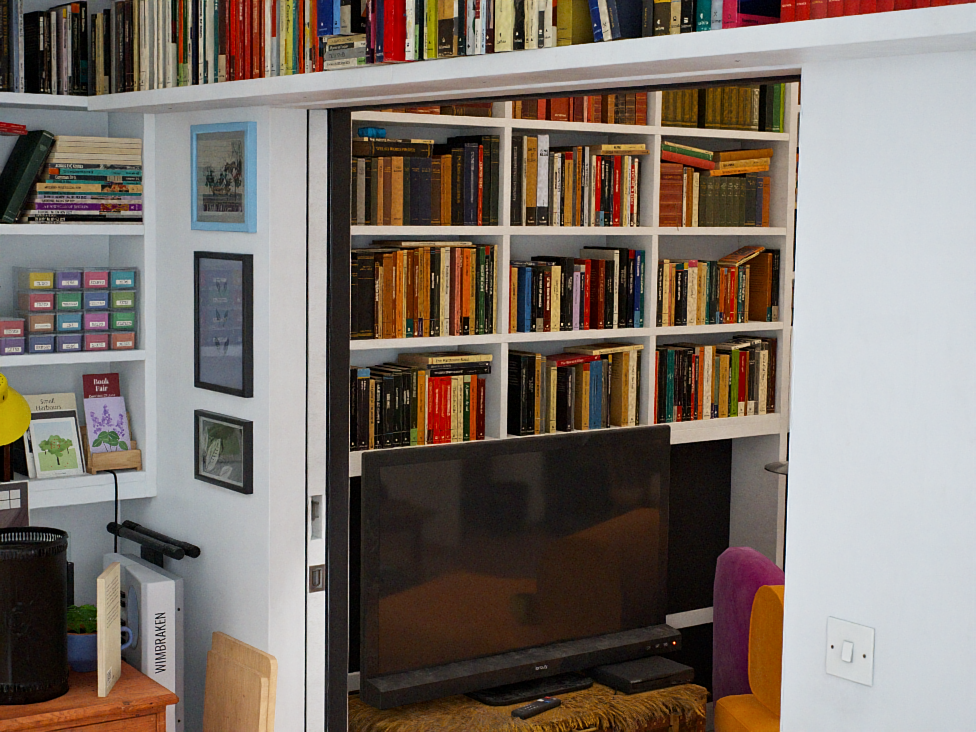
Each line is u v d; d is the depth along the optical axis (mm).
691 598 5770
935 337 2266
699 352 5404
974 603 2235
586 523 4754
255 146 3762
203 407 4038
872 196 2343
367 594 4327
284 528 3824
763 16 2329
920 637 2311
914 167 2281
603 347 5203
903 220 2301
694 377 5398
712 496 5787
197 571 4106
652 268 5225
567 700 4560
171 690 3911
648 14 2443
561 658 4651
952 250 2237
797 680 2502
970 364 2222
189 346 4083
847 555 2411
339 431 3890
